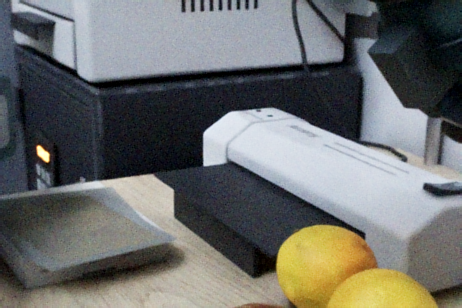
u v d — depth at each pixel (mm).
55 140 1130
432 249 621
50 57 1108
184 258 709
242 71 1059
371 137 1110
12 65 1302
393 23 301
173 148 992
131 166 973
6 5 1270
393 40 291
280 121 872
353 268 573
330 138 807
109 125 945
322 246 578
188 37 978
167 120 977
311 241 583
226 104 1007
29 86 1216
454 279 642
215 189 774
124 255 682
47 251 643
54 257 632
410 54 289
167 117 976
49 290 647
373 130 1103
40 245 654
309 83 1054
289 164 769
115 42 938
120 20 933
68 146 1075
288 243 596
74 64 979
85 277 670
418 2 284
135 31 945
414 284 522
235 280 667
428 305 515
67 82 1028
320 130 837
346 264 572
